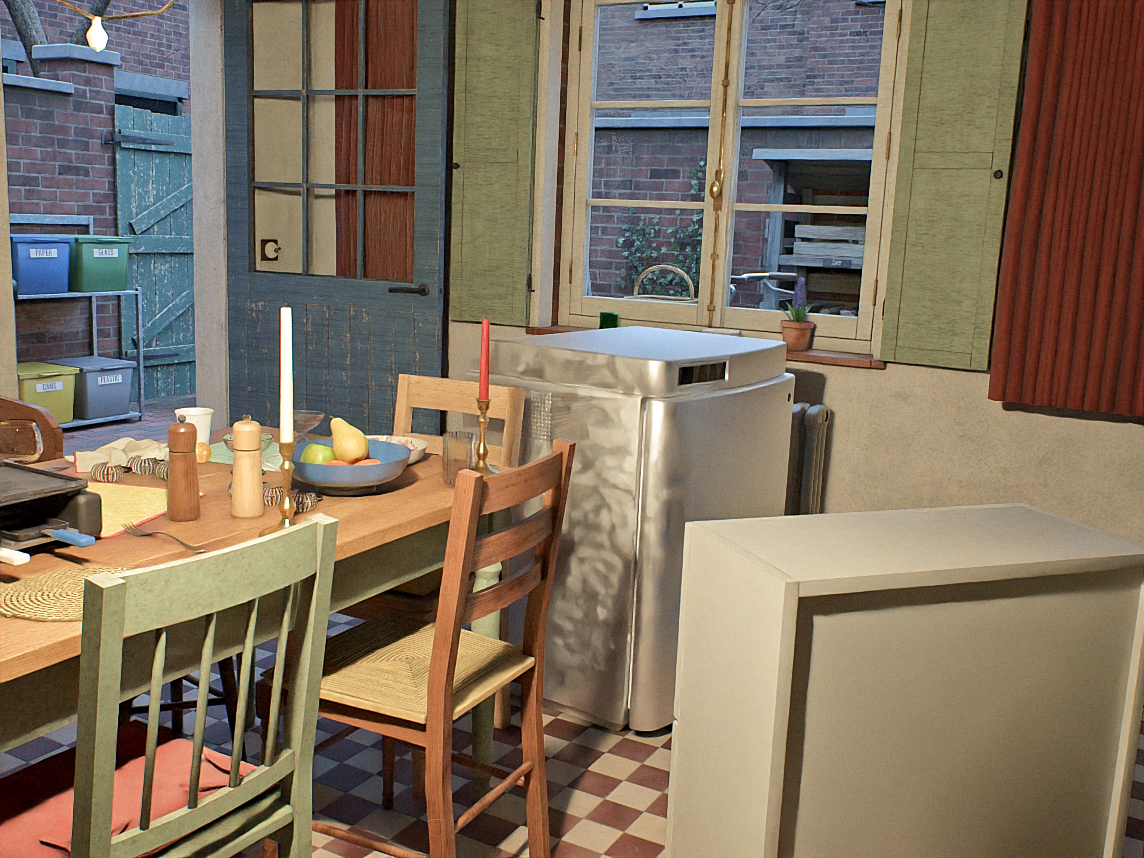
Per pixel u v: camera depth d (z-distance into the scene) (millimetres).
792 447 3662
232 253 4348
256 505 1925
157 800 1518
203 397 4597
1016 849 1964
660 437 2632
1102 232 3112
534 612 2145
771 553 1819
